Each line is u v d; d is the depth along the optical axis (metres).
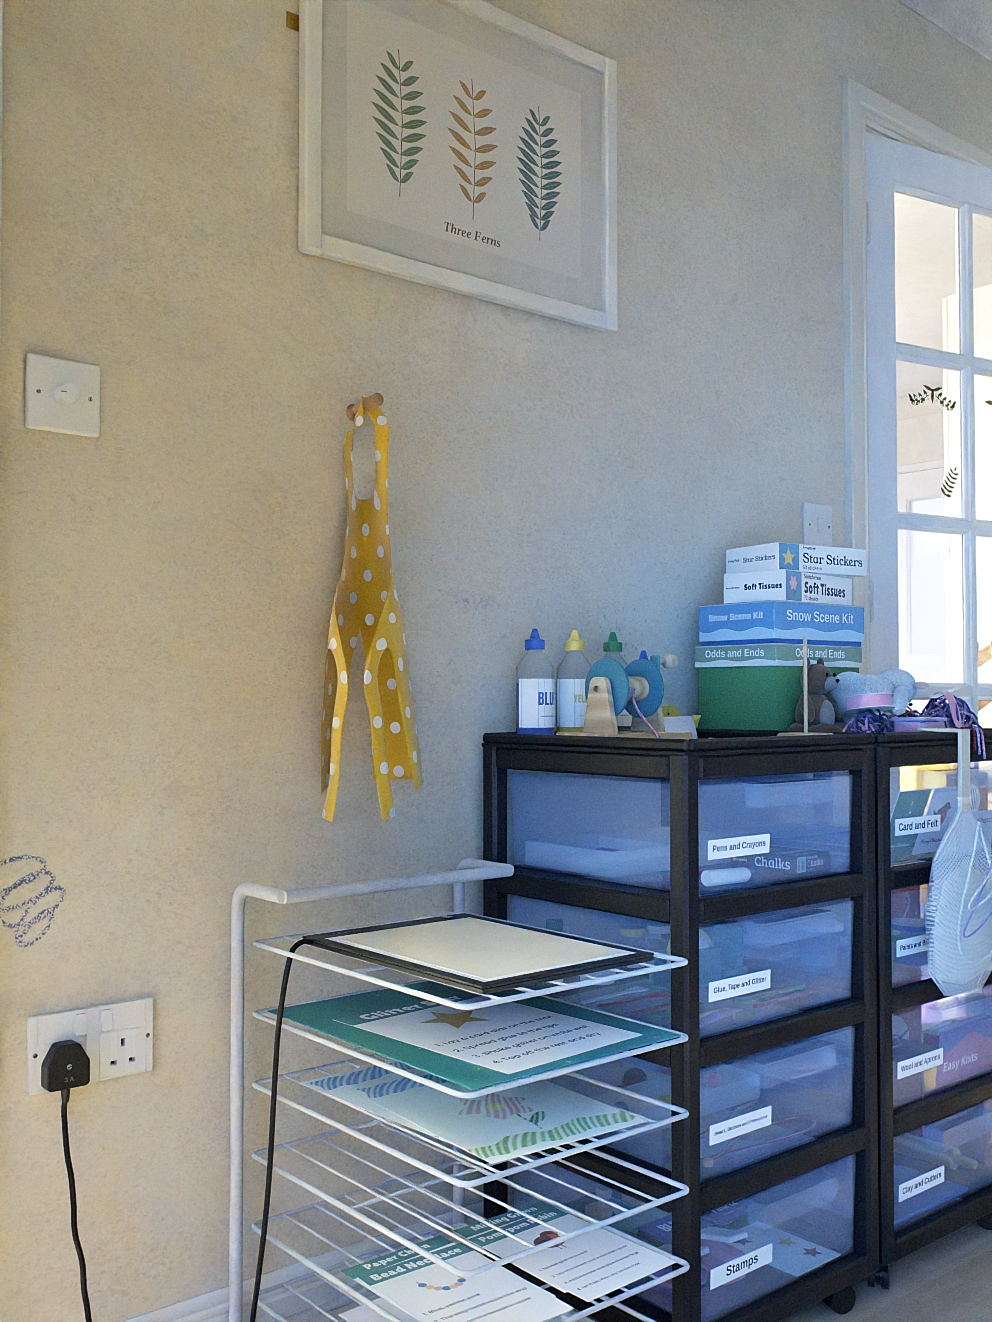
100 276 1.481
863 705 1.837
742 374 2.248
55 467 1.442
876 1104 1.742
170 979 1.518
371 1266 1.398
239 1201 1.519
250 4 1.619
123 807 1.485
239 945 1.526
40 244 1.436
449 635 1.806
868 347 2.504
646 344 2.087
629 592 2.048
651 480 2.088
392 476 1.747
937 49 2.699
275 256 1.635
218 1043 1.557
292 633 1.638
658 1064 1.530
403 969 1.348
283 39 1.650
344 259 1.682
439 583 1.796
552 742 1.684
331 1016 1.489
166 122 1.540
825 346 2.412
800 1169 1.629
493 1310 1.295
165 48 1.541
